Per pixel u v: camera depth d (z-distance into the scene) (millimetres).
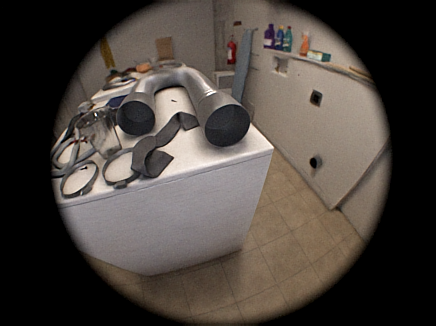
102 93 819
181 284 847
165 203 353
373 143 736
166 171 305
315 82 1058
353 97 792
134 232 399
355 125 839
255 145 361
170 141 381
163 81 676
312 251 967
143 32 2494
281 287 808
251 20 1644
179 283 851
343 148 981
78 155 353
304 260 926
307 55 1018
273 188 1433
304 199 1320
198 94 389
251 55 1962
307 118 1268
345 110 884
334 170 1107
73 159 293
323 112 1080
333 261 879
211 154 341
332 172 1131
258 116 2101
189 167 313
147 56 2872
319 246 987
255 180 421
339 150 1021
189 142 376
